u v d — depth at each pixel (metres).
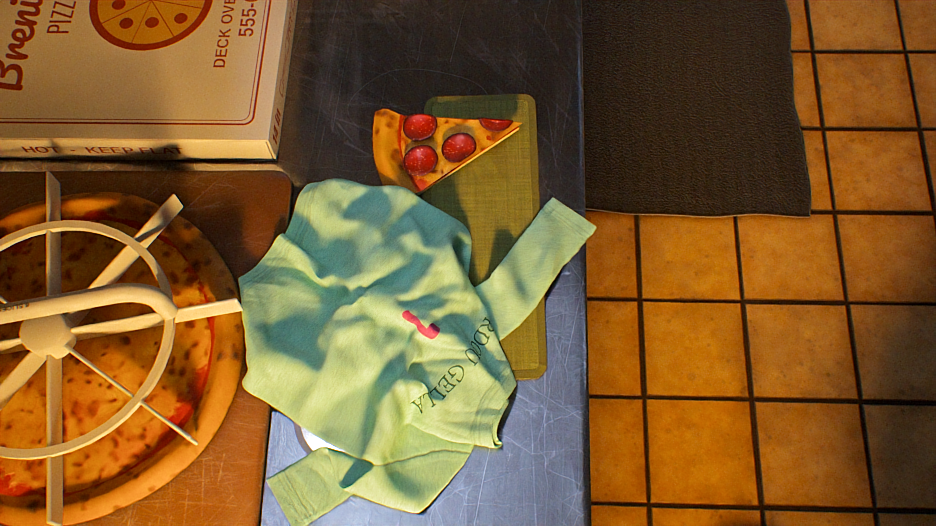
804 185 2.012
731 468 1.788
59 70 1.071
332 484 0.917
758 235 1.979
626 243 1.981
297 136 1.079
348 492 0.914
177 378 0.946
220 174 1.047
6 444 0.924
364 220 0.995
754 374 1.859
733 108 2.099
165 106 1.048
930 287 1.922
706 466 1.790
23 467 0.914
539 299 0.985
